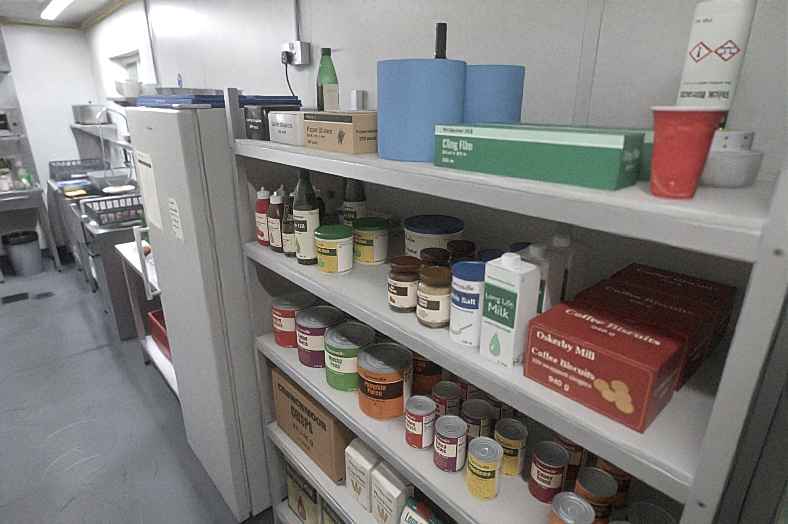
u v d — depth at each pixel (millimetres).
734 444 530
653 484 616
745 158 617
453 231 1198
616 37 998
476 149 763
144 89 3210
